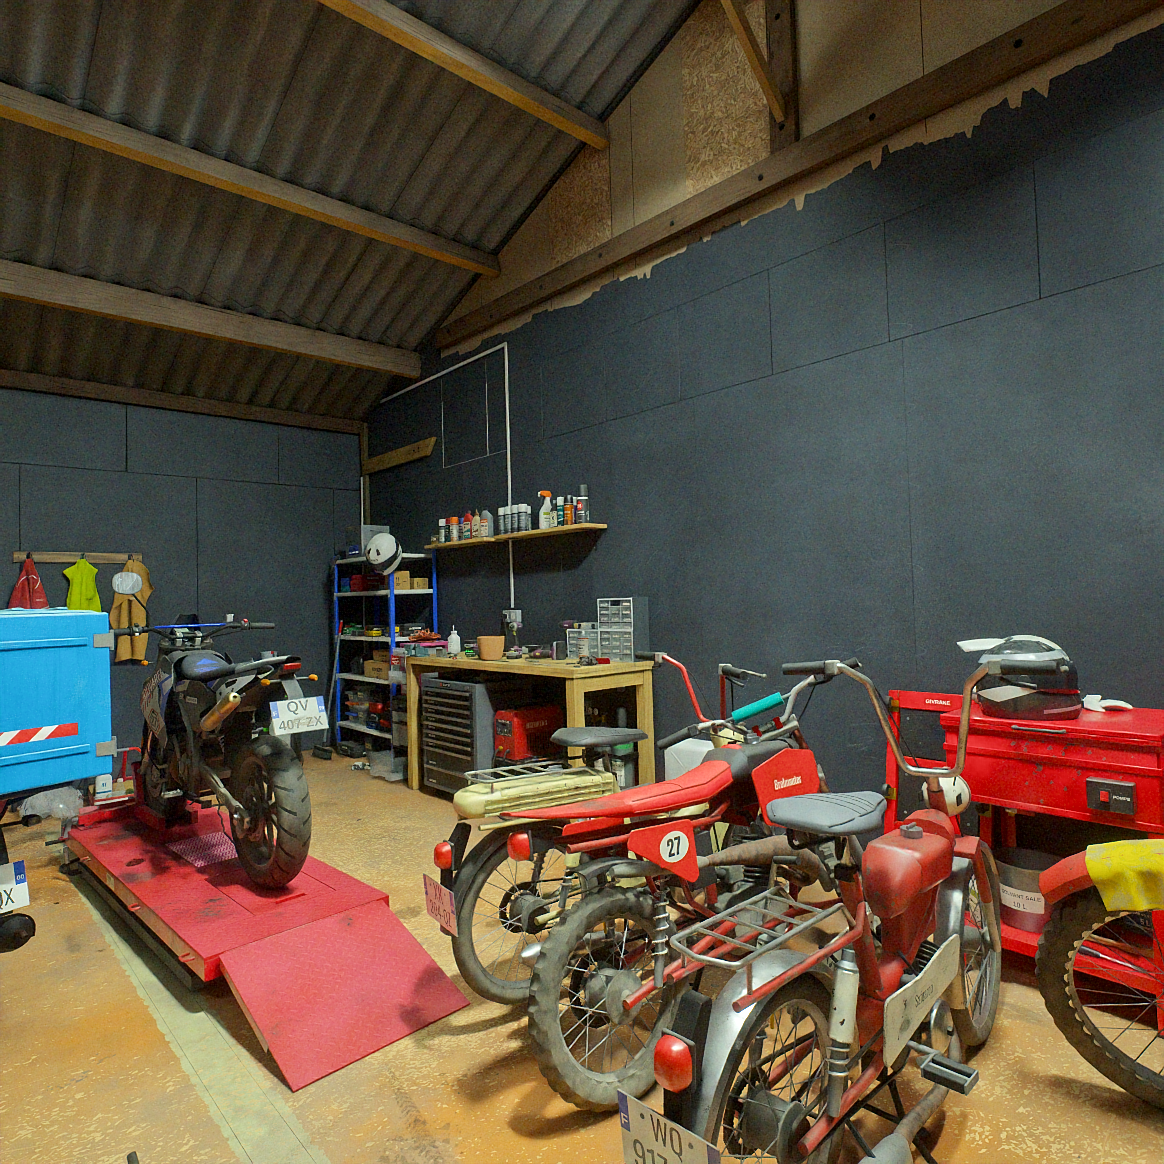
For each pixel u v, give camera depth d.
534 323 5.380
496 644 4.797
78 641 2.159
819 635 3.684
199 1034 2.348
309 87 4.139
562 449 5.146
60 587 5.741
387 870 3.749
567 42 4.318
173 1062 2.206
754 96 3.966
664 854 2.000
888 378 3.424
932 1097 1.695
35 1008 2.531
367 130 4.467
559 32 4.204
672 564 4.398
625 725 4.485
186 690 3.394
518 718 4.635
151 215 4.645
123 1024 2.418
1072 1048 2.149
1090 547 2.835
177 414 6.347
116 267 4.973
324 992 2.395
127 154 4.059
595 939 2.369
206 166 4.302
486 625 5.826
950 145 3.221
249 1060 2.205
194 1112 1.984
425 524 6.523
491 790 2.274
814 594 3.704
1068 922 1.874
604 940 2.154
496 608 5.727
